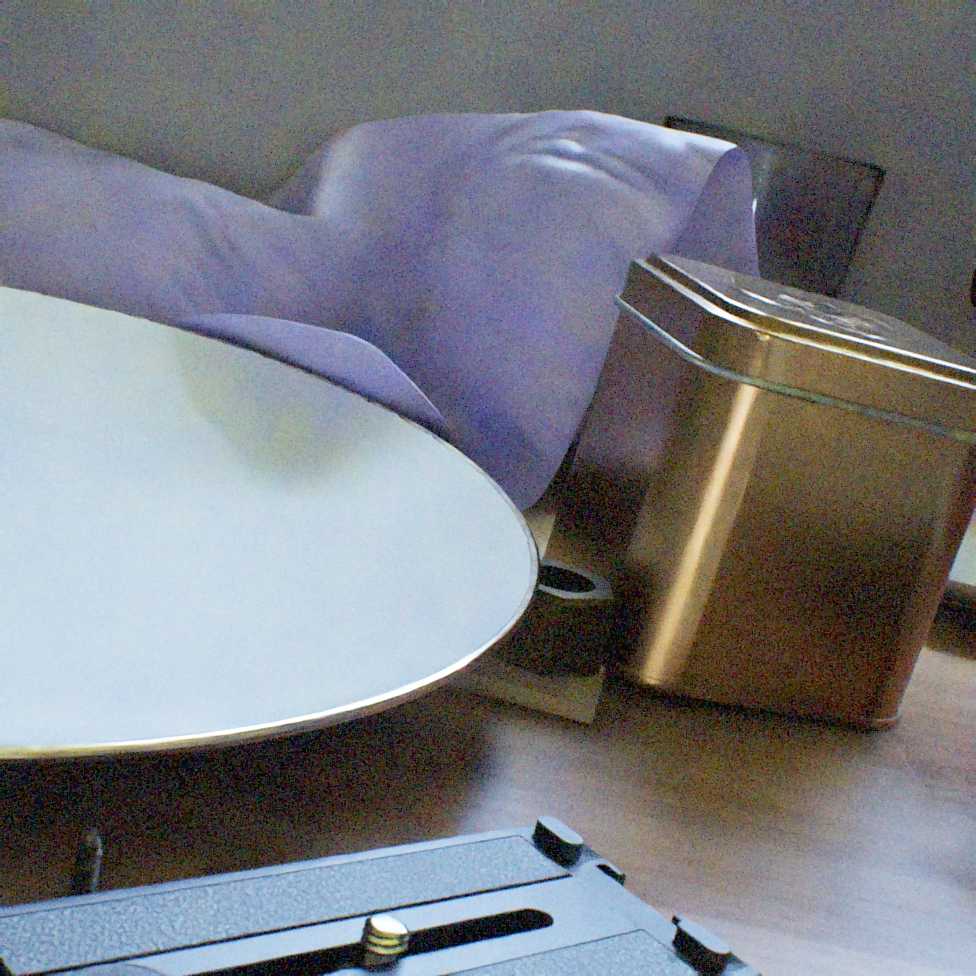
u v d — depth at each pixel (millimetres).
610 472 380
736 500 347
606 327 472
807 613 359
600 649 351
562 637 344
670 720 351
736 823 308
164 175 546
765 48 712
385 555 359
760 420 342
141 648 300
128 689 280
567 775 312
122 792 265
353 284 548
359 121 727
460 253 510
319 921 222
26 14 722
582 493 394
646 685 356
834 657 365
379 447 411
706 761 334
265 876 231
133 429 416
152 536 354
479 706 335
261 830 264
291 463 407
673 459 350
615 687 363
